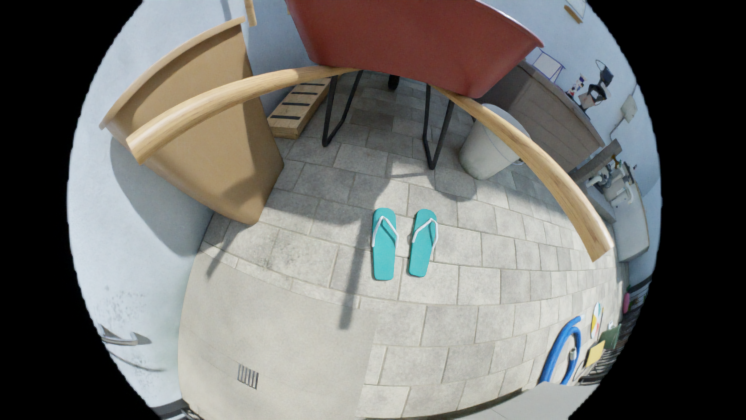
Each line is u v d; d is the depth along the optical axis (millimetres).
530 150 180
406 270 524
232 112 301
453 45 240
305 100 774
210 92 141
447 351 402
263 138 464
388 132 807
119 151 122
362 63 342
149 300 209
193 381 205
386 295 483
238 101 185
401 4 185
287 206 588
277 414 239
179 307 334
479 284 509
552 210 711
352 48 304
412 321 449
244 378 292
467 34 204
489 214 648
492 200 684
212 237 498
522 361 340
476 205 662
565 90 609
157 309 231
